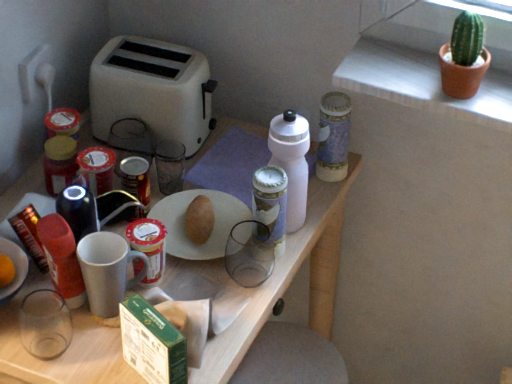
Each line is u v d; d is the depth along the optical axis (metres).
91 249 2.137
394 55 2.356
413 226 2.631
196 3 2.536
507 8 2.251
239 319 2.172
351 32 2.417
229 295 2.212
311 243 2.354
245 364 2.494
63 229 2.091
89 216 2.225
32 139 2.498
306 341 2.543
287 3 2.442
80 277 2.134
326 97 2.392
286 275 2.261
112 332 2.143
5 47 2.311
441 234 2.611
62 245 2.075
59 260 2.093
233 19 2.520
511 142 2.406
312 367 2.490
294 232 2.350
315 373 2.477
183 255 2.274
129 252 2.123
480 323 2.707
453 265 2.645
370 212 2.659
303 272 2.846
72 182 2.392
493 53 2.311
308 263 2.823
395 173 2.570
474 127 2.423
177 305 2.109
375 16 2.374
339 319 2.884
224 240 2.320
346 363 2.959
